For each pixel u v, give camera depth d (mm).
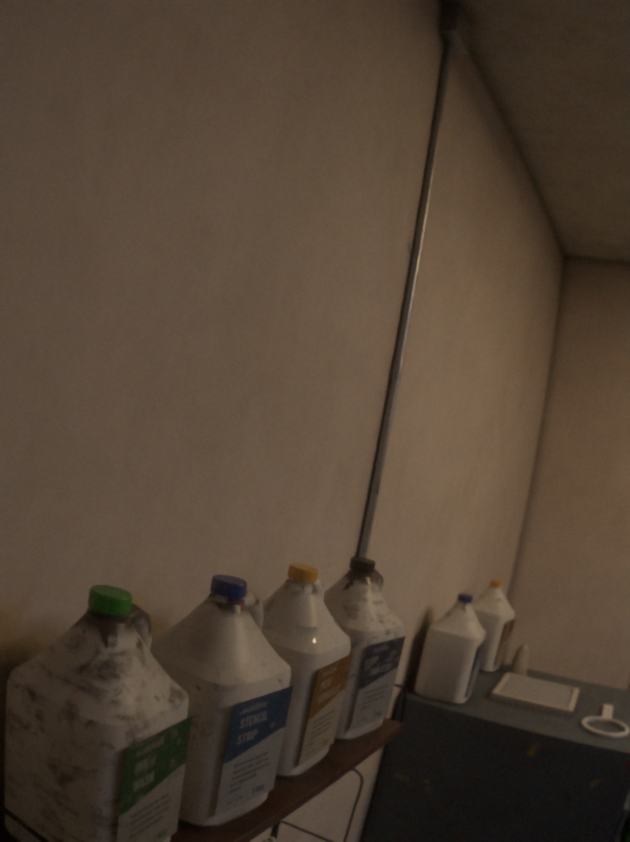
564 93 1656
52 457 665
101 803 527
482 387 2016
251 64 835
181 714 623
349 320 1198
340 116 1062
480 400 2016
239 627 760
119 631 600
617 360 2861
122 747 537
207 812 692
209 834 685
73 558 708
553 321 2939
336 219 1104
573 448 2913
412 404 1523
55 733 541
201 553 917
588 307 2944
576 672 2771
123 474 764
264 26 841
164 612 861
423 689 1776
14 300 592
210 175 811
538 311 2614
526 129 1929
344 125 1078
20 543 638
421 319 1499
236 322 912
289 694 791
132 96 669
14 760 559
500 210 1960
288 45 899
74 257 649
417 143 1351
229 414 930
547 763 1561
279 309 998
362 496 1359
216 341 880
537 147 2030
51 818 537
